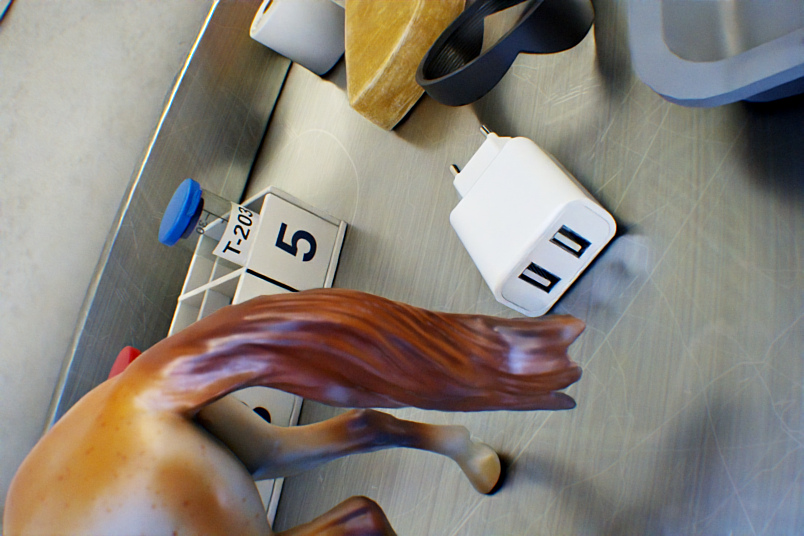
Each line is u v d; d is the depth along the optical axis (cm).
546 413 19.5
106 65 48.9
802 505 12.3
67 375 40.6
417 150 31.9
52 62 46.3
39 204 44.5
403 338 14.0
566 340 14.4
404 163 32.4
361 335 13.7
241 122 51.1
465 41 30.4
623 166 20.9
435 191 29.2
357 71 34.1
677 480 15.2
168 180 46.9
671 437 15.8
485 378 14.9
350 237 33.8
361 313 13.9
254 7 53.4
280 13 42.8
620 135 21.5
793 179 15.6
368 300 14.3
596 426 17.8
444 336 14.6
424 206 29.4
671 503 15.0
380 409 26.1
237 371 13.3
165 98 48.9
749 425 14.2
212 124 49.6
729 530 13.5
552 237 19.4
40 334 43.1
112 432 12.4
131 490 11.8
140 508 11.8
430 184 29.7
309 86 48.5
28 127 44.7
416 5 32.2
